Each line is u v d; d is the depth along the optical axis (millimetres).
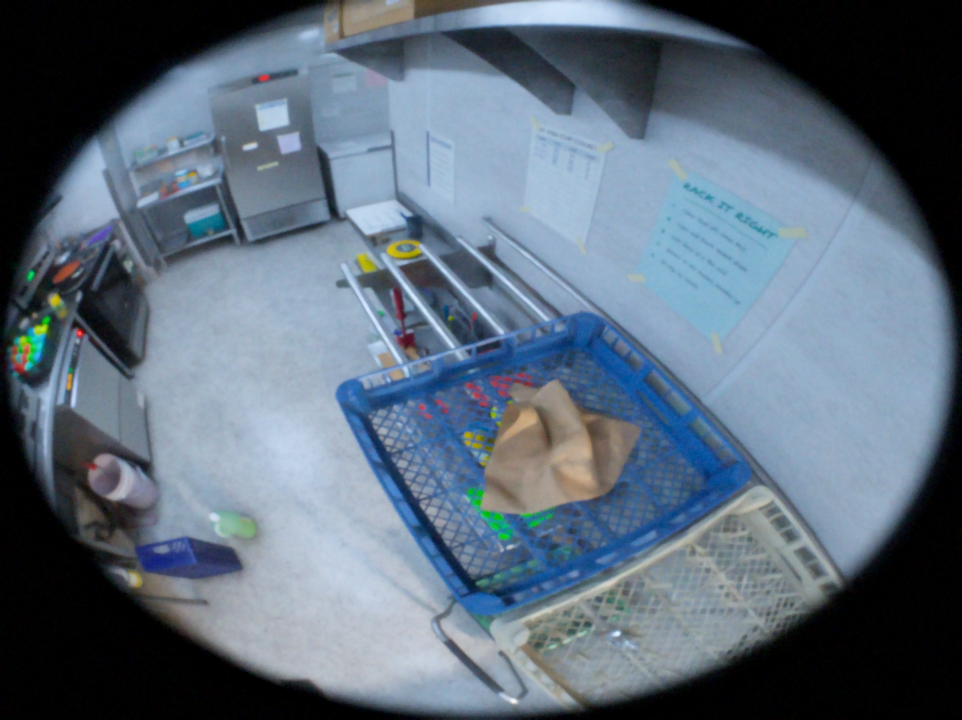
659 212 603
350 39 568
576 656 401
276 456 1922
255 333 2531
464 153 1058
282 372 2314
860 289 346
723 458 701
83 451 1385
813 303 425
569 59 362
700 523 529
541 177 826
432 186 1365
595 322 782
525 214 962
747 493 529
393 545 1634
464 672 1132
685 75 377
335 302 2755
